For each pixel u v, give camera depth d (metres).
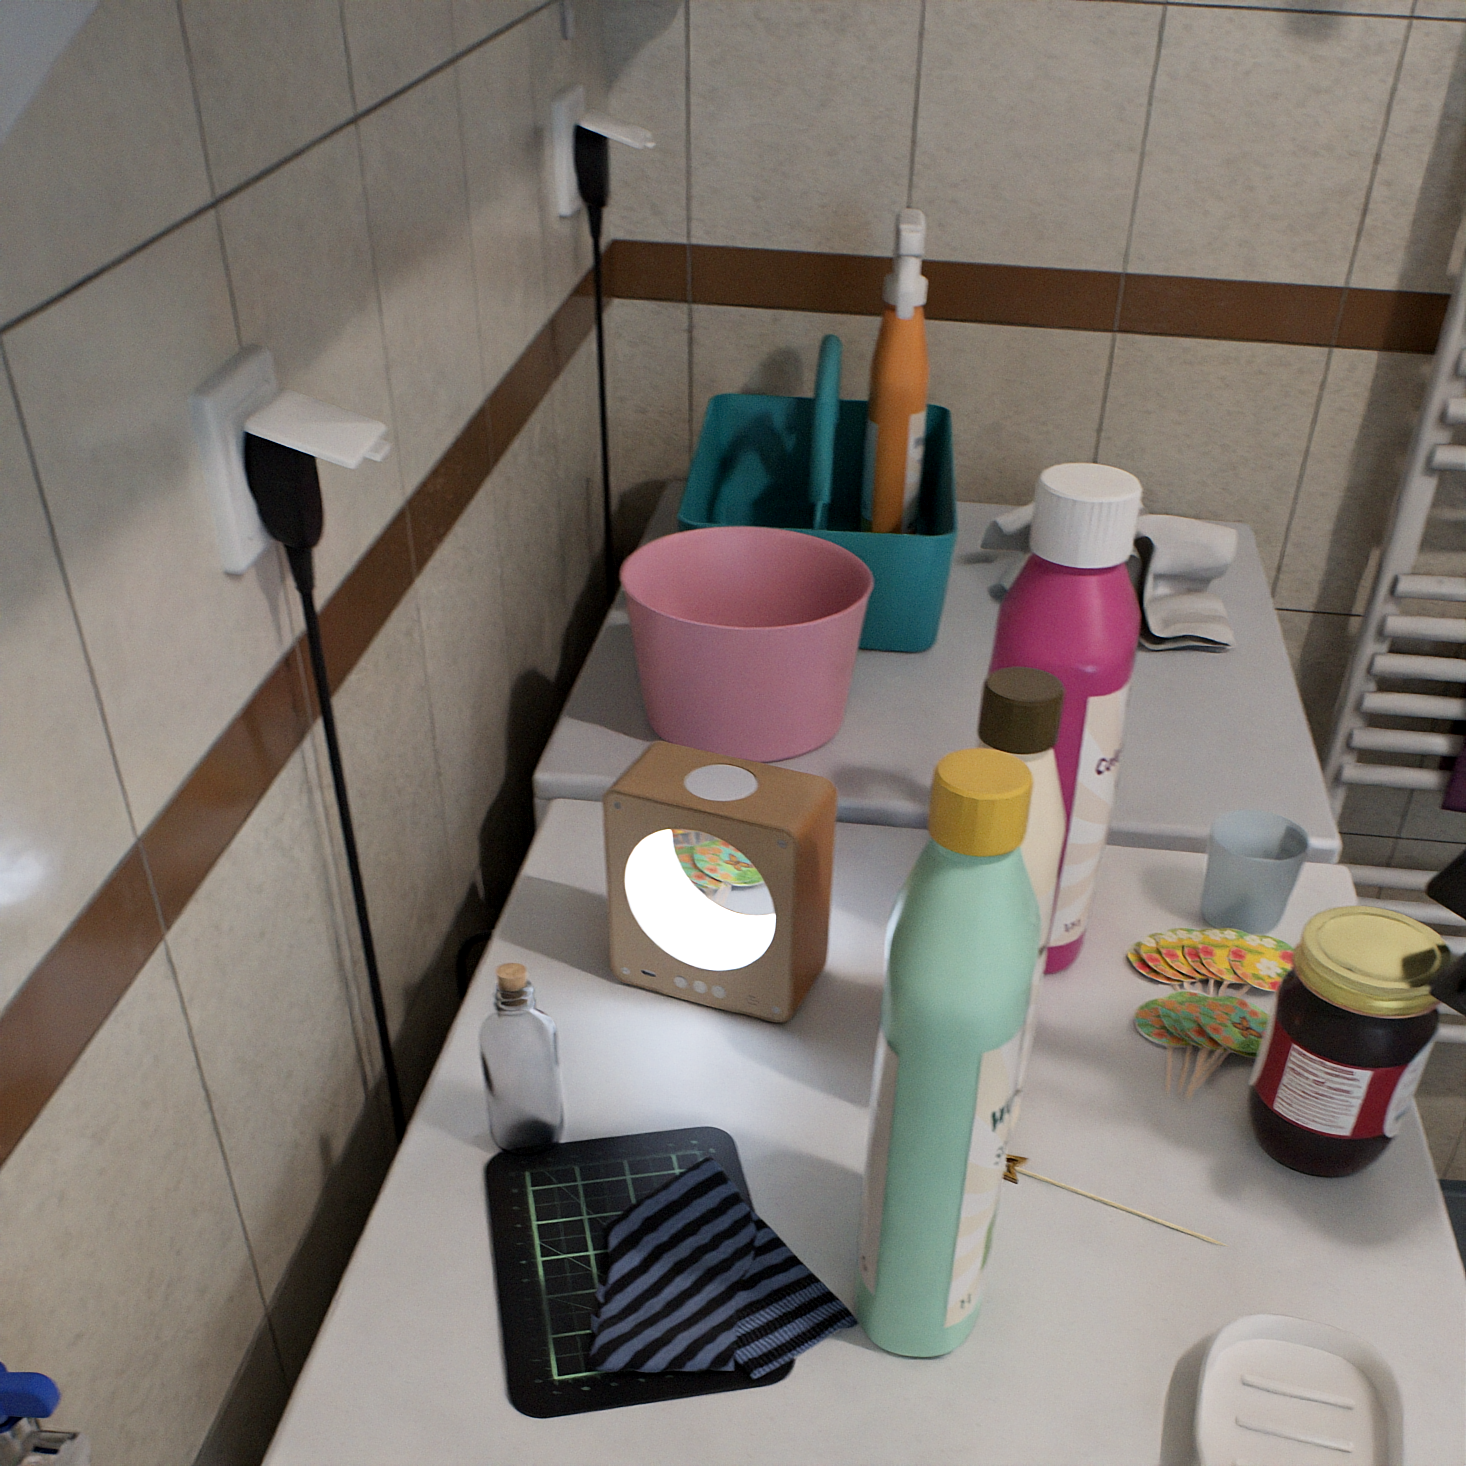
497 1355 0.740
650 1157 0.840
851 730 1.206
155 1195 0.737
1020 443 1.565
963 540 1.492
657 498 1.638
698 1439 0.708
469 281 1.071
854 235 1.461
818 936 0.931
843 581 1.188
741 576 1.224
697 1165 0.817
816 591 1.212
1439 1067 2.006
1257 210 1.415
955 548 1.477
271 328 0.771
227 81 0.702
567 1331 0.749
